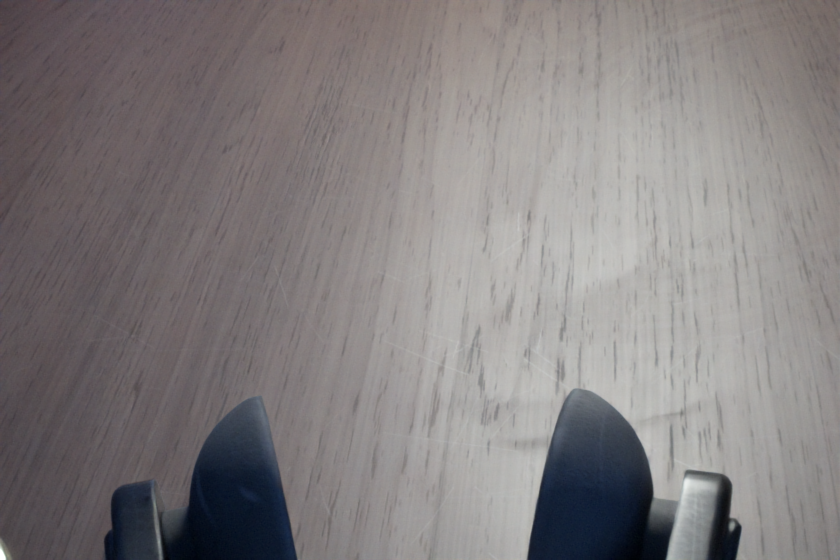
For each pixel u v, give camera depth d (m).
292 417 0.444
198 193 0.560
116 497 0.178
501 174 0.555
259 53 0.663
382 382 0.455
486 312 0.482
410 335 0.474
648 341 0.463
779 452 0.415
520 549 0.391
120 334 0.487
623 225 0.520
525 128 0.584
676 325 0.469
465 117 0.596
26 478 0.429
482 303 0.486
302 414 0.445
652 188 0.540
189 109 0.621
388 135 0.587
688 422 0.429
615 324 0.472
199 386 0.460
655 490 0.406
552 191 0.543
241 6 0.712
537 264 0.503
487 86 0.618
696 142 0.567
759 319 0.468
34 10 0.736
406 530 0.401
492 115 0.595
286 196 0.553
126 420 0.448
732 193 0.534
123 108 0.628
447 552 0.393
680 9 0.676
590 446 0.169
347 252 0.518
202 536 0.173
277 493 0.167
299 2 0.710
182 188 0.564
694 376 0.447
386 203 0.543
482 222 0.528
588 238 0.514
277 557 0.165
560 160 0.561
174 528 0.178
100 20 0.715
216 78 0.644
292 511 0.410
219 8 0.712
